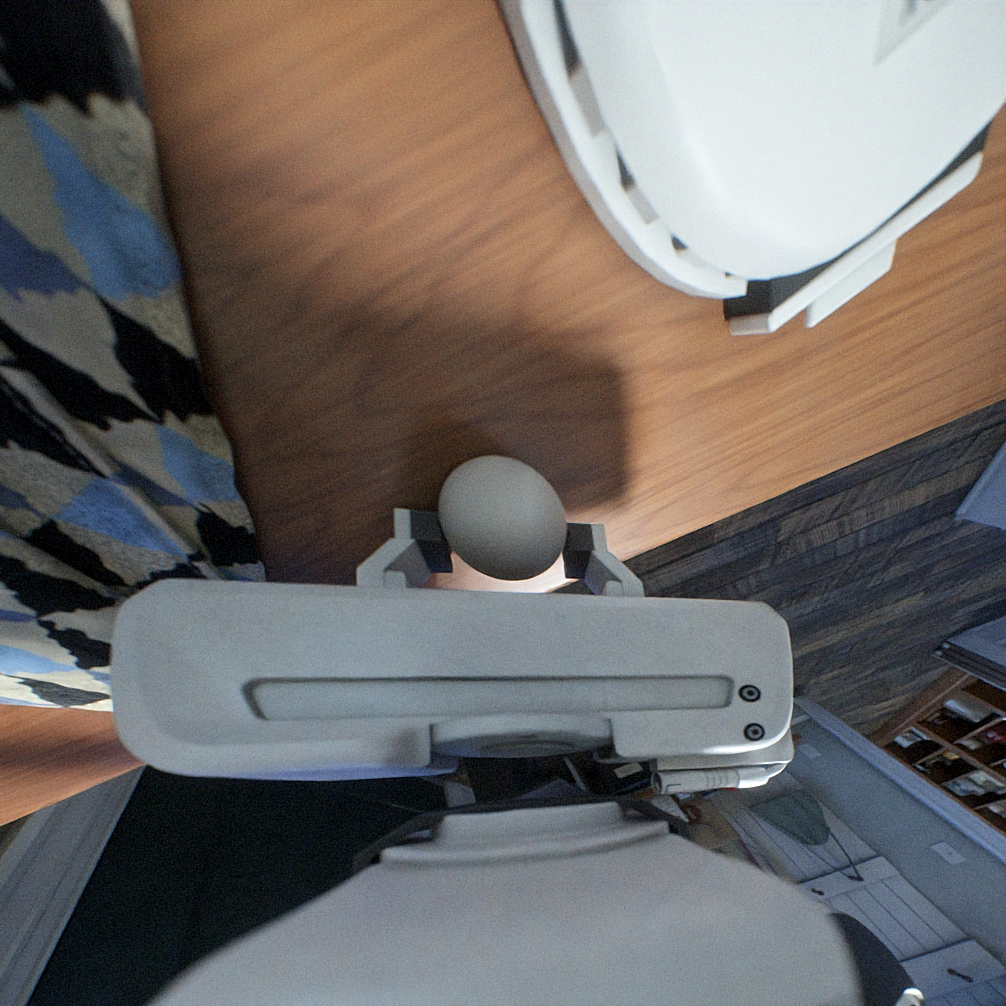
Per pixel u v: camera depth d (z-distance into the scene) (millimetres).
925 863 1448
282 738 81
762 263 83
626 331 101
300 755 78
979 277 116
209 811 668
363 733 84
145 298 69
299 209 72
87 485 88
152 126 61
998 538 1287
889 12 57
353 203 73
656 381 113
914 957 1285
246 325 81
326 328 85
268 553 121
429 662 97
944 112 69
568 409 113
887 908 1390
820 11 56
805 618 1350
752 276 87
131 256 65
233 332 82
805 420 138
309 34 59
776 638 120
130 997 455
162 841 579
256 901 656
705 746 109
